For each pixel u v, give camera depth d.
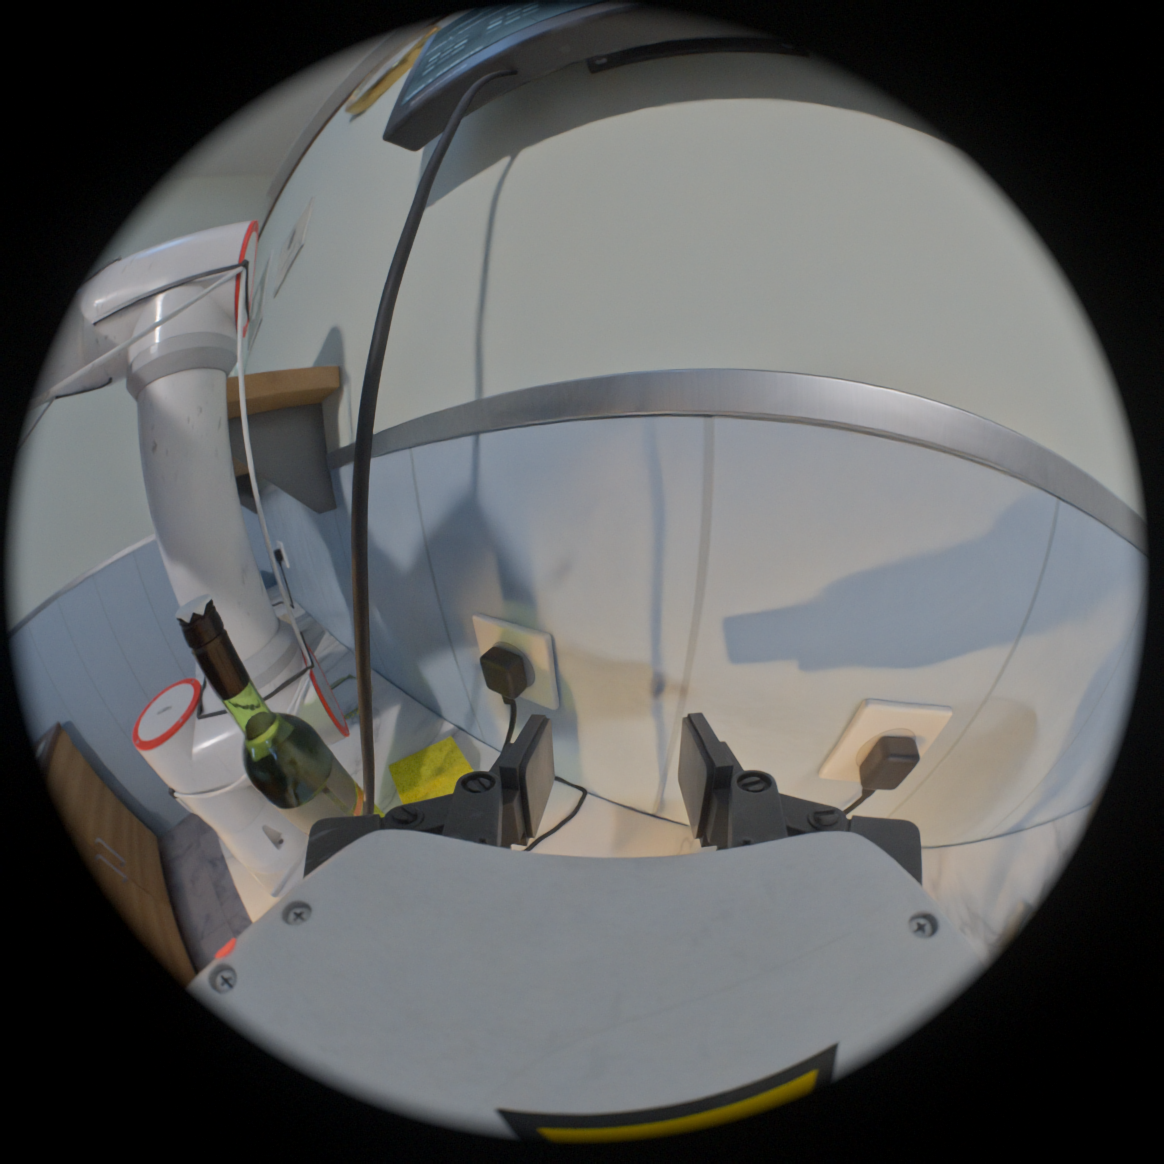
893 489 0.105
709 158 0.065
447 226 0.149
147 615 0.472
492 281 0.160
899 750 0.115
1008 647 0.071
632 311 0.135
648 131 0.063
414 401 0.234
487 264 0.155
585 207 0.112
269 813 0.178
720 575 0.171
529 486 0.211
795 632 0.158
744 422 0.135
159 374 0.057
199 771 0.114
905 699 0.127
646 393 0.148
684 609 0.189
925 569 0.105
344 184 0.153
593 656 0.240
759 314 0.107
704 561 0.173
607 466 0.180
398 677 0.487
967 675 0.096
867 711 0.137
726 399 0.131
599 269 0.131
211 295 0.063
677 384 0.139
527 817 0.076
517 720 0.334
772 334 0.109
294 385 0.231
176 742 0.101
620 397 0.155
